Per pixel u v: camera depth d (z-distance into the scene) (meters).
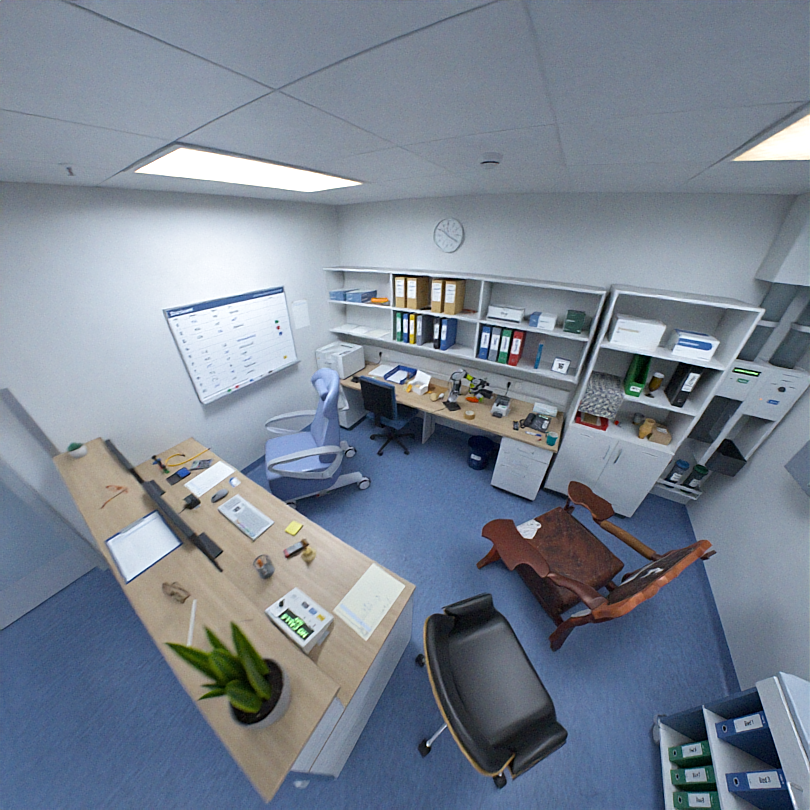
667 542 2.221
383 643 1.130
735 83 0.521
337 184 1.809
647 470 2.090
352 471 3.051
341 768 1.195
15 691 1.366
